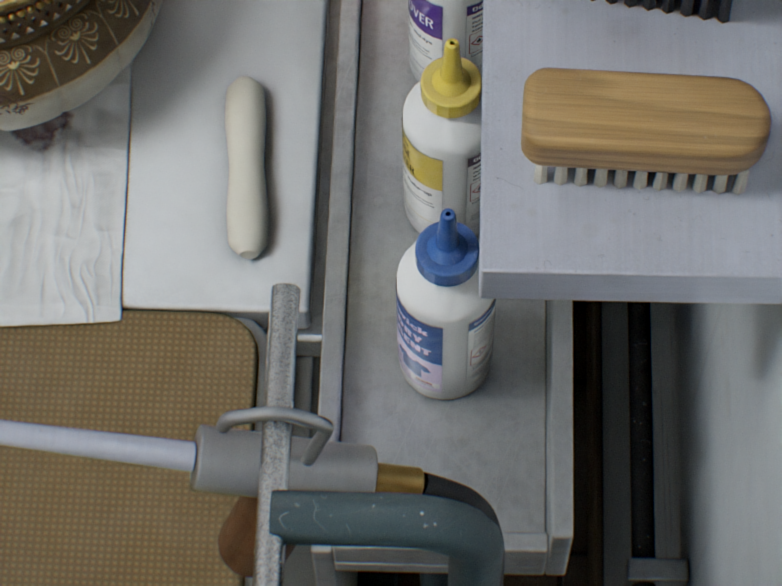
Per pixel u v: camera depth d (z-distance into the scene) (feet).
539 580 7.179
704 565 4.215
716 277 3.030
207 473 2.781
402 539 2.603
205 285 4.286
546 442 3.958
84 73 4.174
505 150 3.127
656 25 3.238
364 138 4.290
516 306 4.103
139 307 4.268
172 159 4.433
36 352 4.208
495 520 2.999
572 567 7.203
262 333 4.284
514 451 3.951
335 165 4.183
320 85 4.529
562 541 3.698
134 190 4.395
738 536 3.740
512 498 3.904
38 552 3.996
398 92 4.344
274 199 4.386
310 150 4.445
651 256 3.040
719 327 4.111
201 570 3.982
